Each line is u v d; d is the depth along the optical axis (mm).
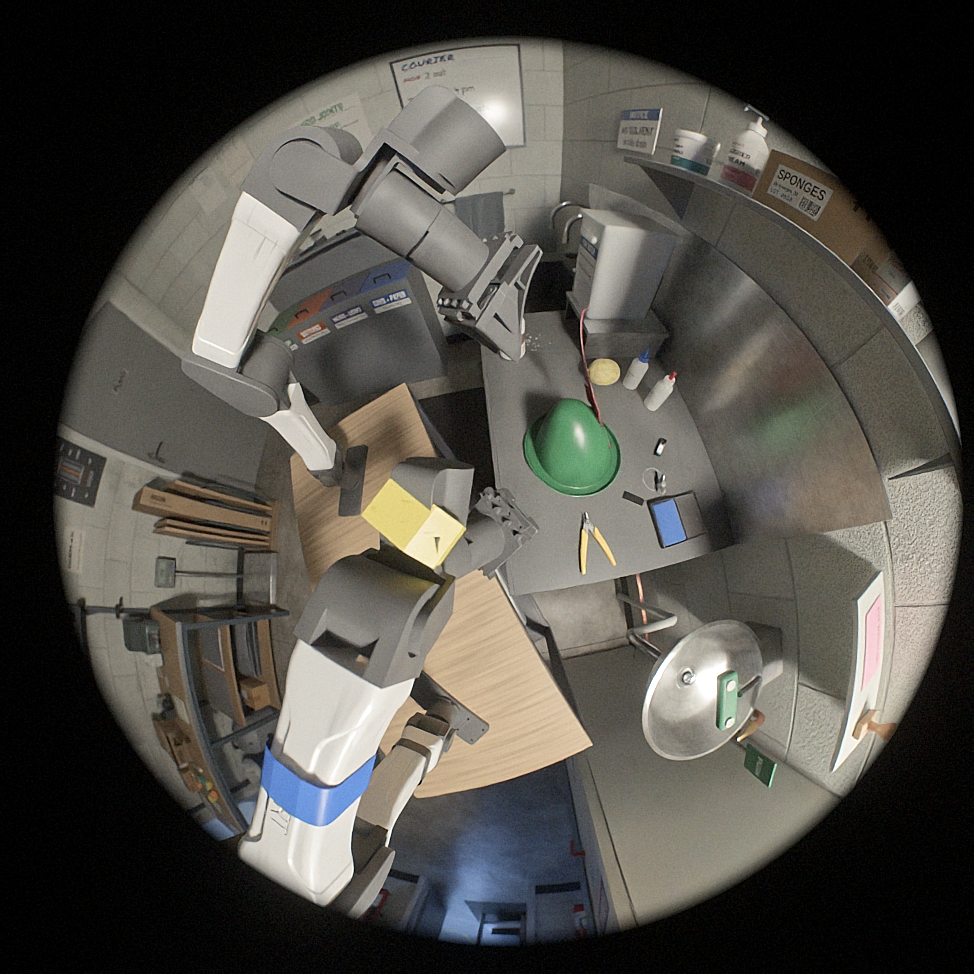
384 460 543
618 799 262
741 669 298
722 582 486
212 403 1162
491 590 439
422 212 98
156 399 630
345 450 565
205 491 923
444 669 396
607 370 522
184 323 681
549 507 498
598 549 464
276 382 191
